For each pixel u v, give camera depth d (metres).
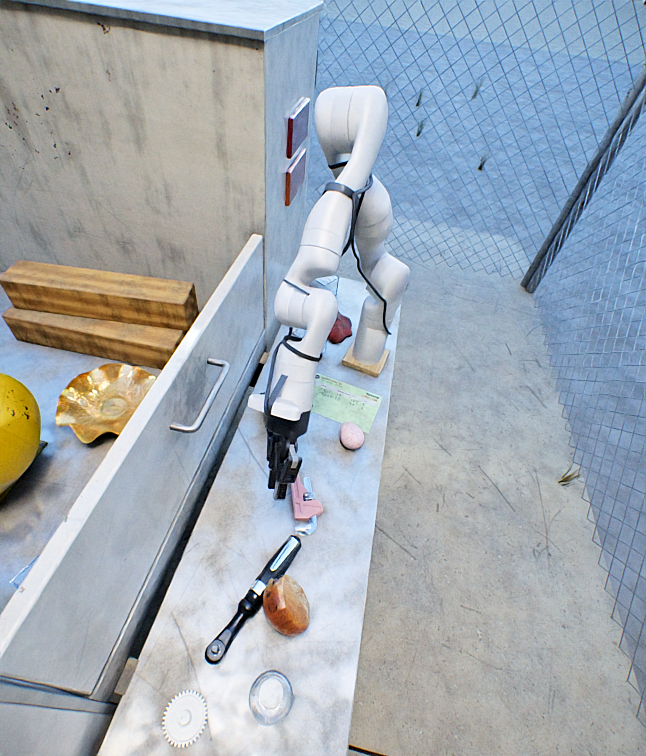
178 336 1.003
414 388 1.946
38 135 0.901
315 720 0.669
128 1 0.734
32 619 0.425
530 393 1.994
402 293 1.030
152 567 0.727
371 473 0.986
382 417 1.104
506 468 1.690
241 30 0.678
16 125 0.895
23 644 0.419
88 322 1.006
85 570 0.507
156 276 1.126
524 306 2.484
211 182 0.894
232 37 0.697
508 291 2.578
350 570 0.831
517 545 1.474
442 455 1.705
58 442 0.876
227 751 0.634
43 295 0.972
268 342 1.262
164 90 0.780
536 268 2.515
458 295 2.499
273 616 0.693
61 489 0.807
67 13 0.723
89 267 1.155
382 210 0.794
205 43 0.711
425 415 1.840
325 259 0.629
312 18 0.947
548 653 1.253
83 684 0.567
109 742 0.628
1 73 0.822
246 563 0.822
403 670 1.189
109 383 0.963
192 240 1.014
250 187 0.883
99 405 0.932
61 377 0.995
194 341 0.699
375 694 1.146
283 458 0.687
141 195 0.954
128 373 0.975
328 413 1.095
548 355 2.119
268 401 0.630
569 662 1.242
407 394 1.916
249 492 0.924
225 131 0.810
